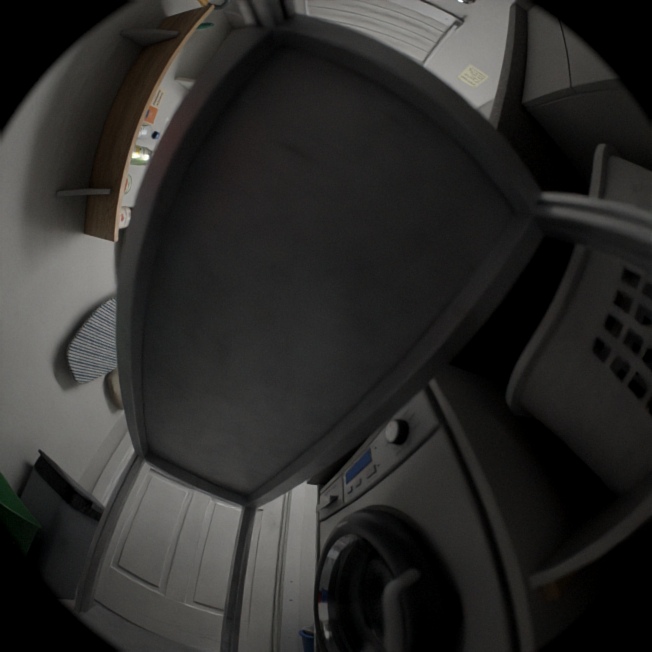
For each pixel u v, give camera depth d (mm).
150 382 316
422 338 268
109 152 258
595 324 128
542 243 293
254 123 154
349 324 264
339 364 292
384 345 279
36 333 235
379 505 336
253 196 194
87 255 411
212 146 161
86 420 494
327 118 155
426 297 248
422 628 63
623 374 199
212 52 313
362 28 304
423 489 257
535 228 164
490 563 95
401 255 225
